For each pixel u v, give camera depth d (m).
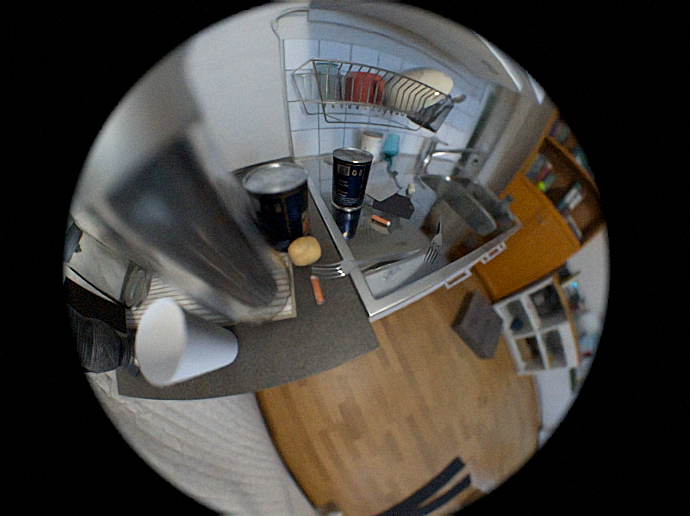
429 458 0.508
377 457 0.562
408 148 0.568
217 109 0.229
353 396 0.804
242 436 0.367
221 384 0.139
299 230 0.214
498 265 1.030
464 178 0.578
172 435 0.127
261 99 0.263
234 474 0.186
